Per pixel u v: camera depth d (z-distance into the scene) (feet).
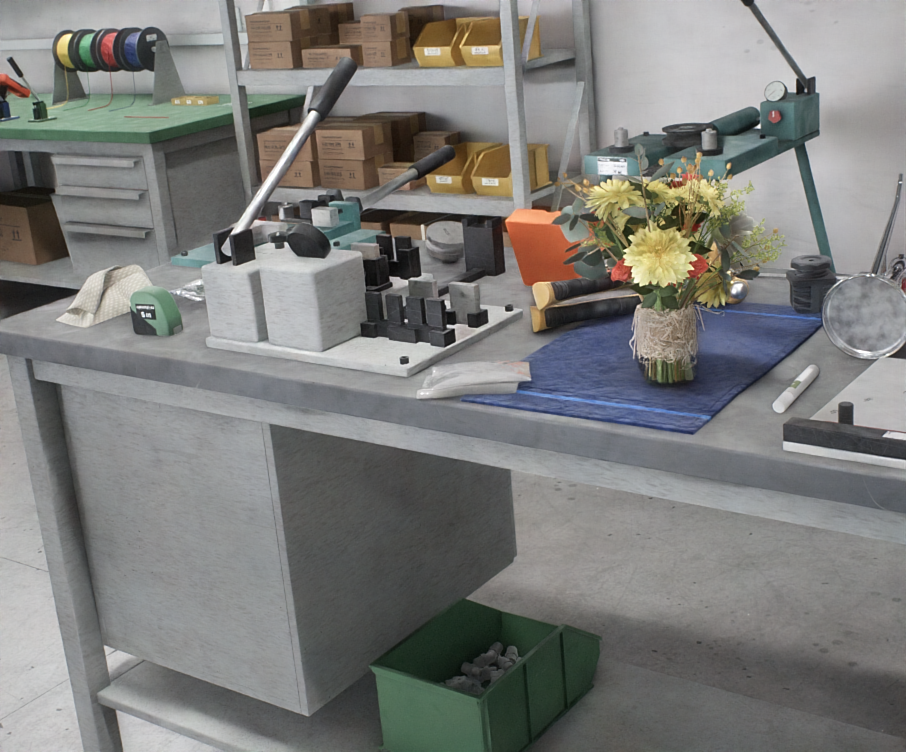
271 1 17.115
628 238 5.414
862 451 4.638
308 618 6.967
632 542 10.547
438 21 14.582
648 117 14.572
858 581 9.660
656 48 14.280
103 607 7.847
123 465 7.334
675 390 5.439
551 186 14.558
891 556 9.965
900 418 4.908
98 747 8.051
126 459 7.303
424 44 14.396
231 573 7.076
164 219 15.608
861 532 4.786
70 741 8.618
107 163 15.701
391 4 16.067
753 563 10.051
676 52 14.163
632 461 5.119
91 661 7.922
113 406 7.231
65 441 7.590
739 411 5.202
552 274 6.994
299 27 15.362
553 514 11.149
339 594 7.148
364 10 16.321
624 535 10.673
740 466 4.856
